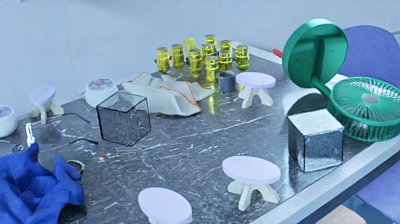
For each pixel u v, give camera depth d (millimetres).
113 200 803
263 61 1422
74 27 1246
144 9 1365
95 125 1045
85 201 791
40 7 1168
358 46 1733
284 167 930
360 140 1028
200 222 769
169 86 1179
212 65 1233
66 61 1255
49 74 1232
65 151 935
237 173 804
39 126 1022
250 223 779
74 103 1139
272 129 1063
